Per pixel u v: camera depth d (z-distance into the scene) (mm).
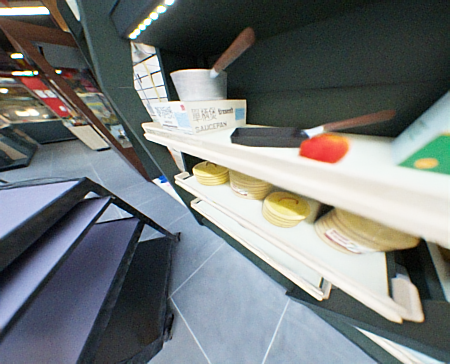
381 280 293
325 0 220
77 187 393
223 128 462
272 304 763
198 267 946
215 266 948
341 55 292
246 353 618
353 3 229
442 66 231
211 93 372
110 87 349
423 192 108
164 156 573
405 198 118
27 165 2699
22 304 217
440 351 188
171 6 220
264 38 348
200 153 287
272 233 376
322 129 276
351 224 287
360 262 326
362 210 139
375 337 391
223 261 976
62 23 1117
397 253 536
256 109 502
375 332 294
